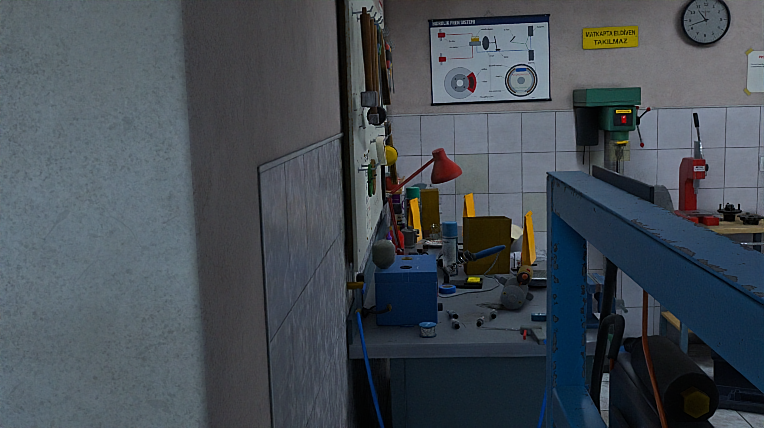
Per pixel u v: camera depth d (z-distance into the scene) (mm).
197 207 765
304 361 1400
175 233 759
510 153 4714
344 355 2066
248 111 997
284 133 1251
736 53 4553
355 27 2243
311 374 1479
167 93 740
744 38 4538
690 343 4818
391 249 2303
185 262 763
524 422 2179
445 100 4687
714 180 4666
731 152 4637
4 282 777
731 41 4545
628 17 4560
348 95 2090
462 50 4634
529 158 4712
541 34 4597
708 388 659
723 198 4680
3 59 745
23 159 758
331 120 1892
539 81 4639
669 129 4639
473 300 2566
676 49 4570
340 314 1993
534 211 4756
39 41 740
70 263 770
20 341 785
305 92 1484
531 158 4711
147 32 733
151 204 757
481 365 2162
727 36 4542
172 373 781
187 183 753
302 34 1462
